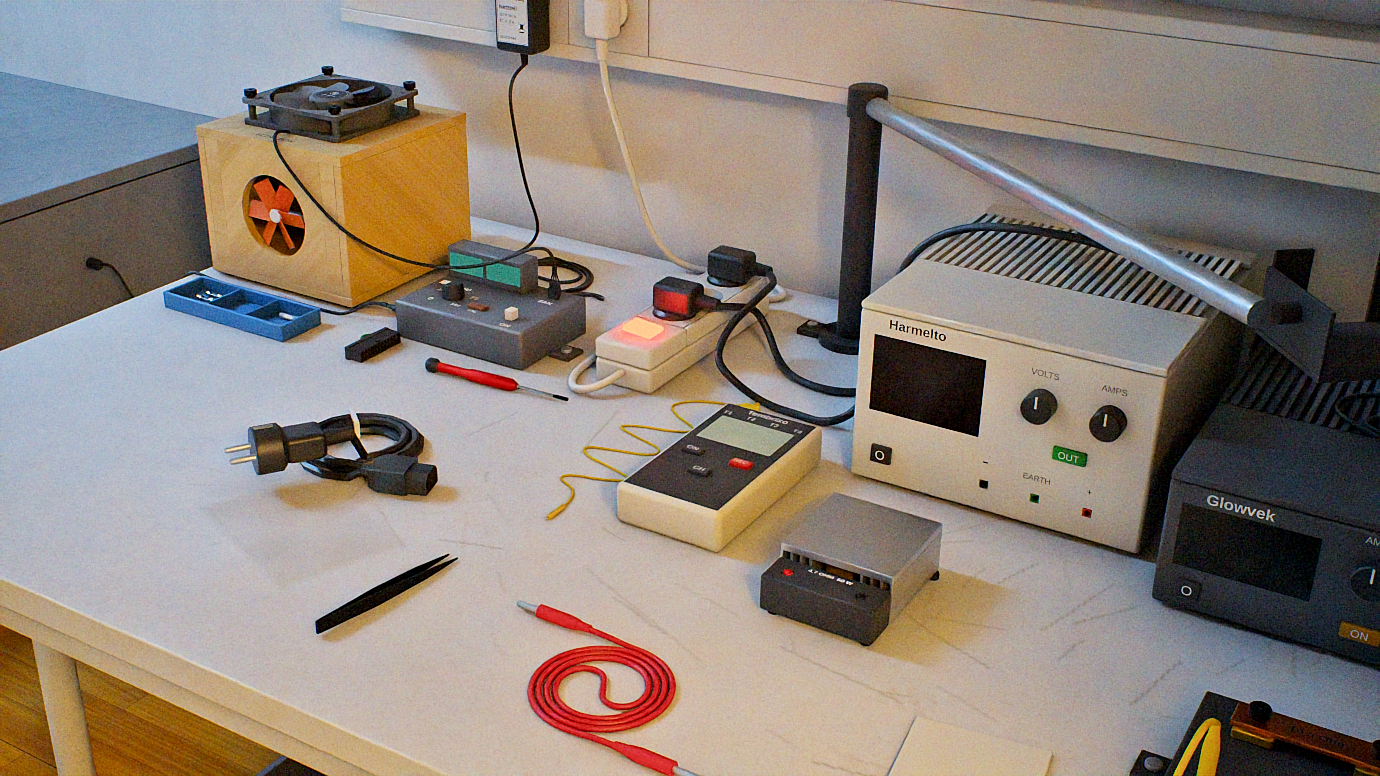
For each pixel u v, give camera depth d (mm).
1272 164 1198
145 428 1237
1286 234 1273
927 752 883
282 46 1780
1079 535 1096
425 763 873
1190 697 939
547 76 1602
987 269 1183
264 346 1384
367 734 895
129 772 2051
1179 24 1197
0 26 2028
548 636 986
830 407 1291
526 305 1385
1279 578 976
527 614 1008
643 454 1207
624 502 1104
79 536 1087
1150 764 869
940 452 1130
